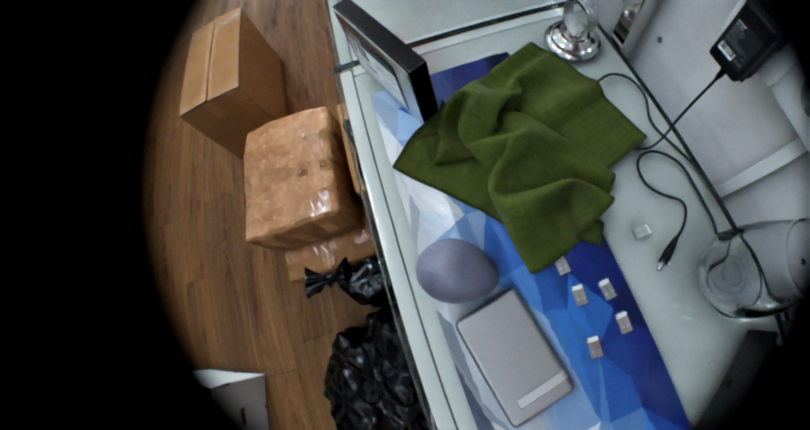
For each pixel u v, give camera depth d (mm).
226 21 1284
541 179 333
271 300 1225
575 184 304
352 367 891
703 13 303
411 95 312
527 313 283
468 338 275
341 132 1226
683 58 357
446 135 340
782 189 282
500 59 406
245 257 1293
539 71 385
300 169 1013
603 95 381
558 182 299
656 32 382
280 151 1039
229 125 1271
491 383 261
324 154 1024
